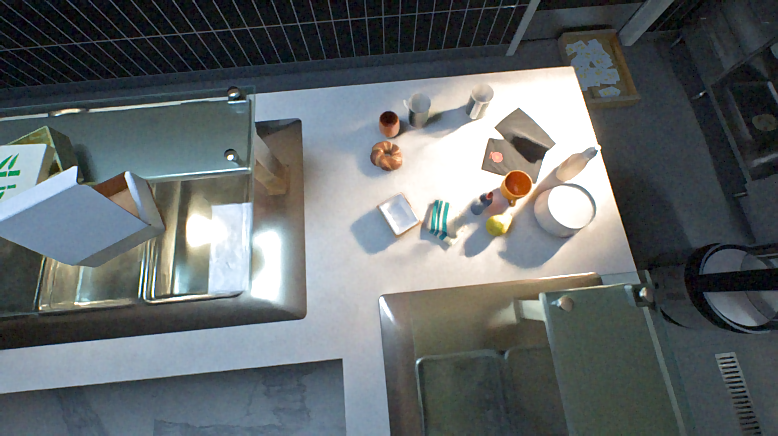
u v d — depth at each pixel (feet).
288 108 3.697
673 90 7.169
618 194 6.489
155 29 5.882
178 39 6.144
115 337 3.002
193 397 5.506
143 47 6.238
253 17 5.854
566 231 3.058
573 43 7.533
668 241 6.214
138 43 6.137
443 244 3.244
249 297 3.097
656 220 6.333
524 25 6.608
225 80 7.312
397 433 2.771
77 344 2.998
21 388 2.895
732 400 5.439
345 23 6.183
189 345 2.991
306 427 5.371
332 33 6.380
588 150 2.937
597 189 3.398
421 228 3.291
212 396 5.509
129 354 2.972
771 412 5.384
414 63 7.410
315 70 7.330
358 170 3.476
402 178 3.446
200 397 5.505
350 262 3.199
